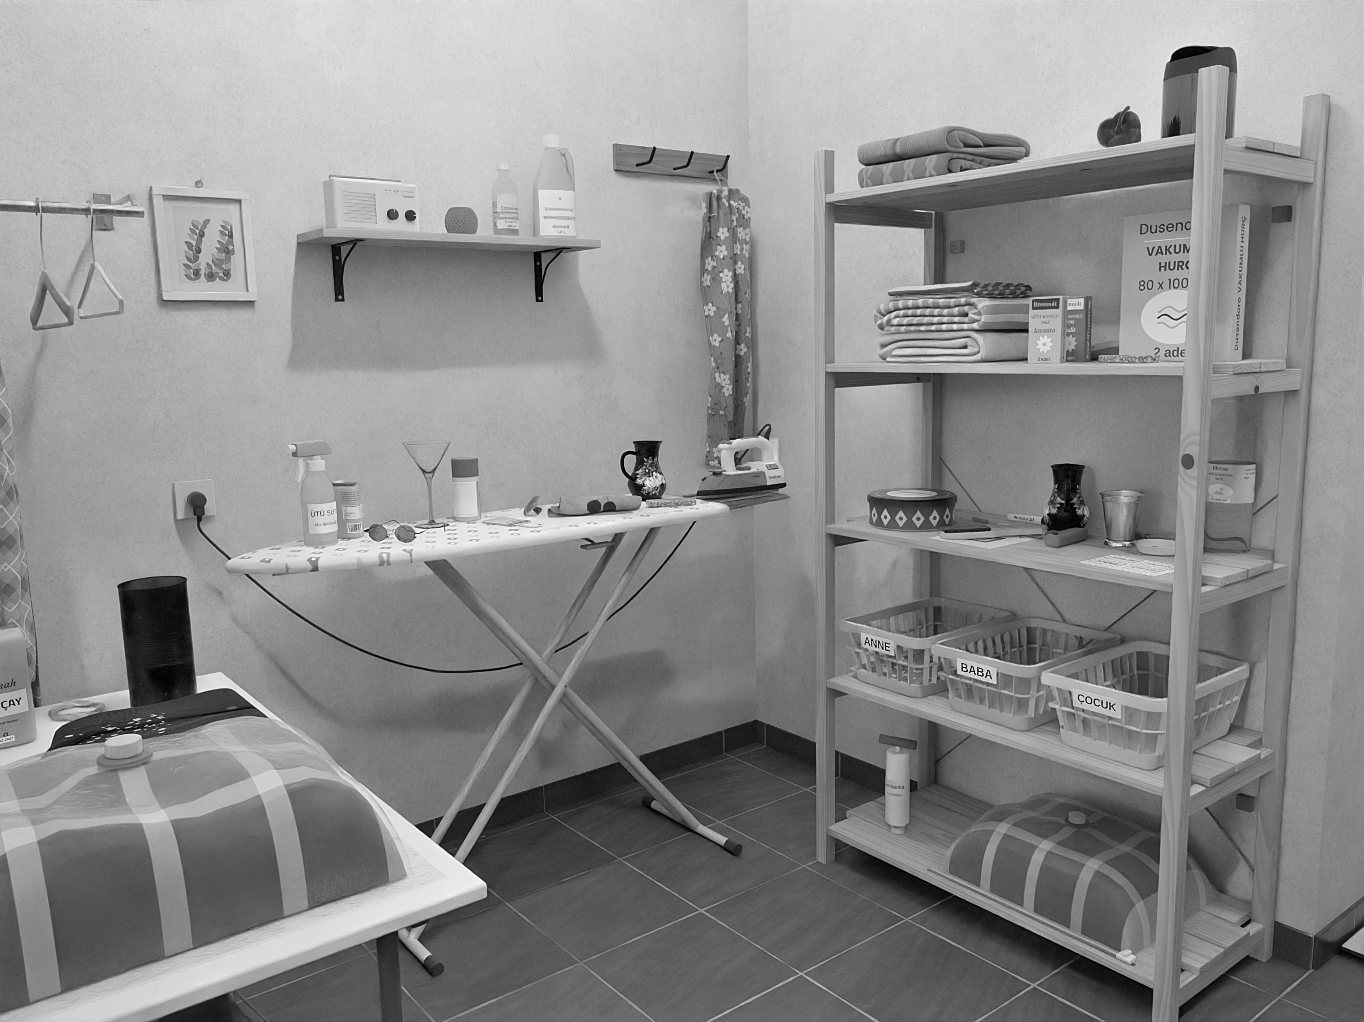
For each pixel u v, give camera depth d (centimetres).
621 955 232.8
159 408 233.4
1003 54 254.0
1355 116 198.3
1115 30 232.0
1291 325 206.4
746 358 322.5
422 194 264.3
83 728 152.2
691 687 335.0
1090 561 208.7
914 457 289.0
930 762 292.1
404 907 110.1
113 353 226.8
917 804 280.8
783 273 320.2
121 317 226.9
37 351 218.3
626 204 300.9
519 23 275.1
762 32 315.6
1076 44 239.4
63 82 216.0
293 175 245.2
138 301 228.6
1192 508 186.1
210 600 244.2
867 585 307.9
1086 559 212.1
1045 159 200.8
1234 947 215.0
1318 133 199.0
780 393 327.1
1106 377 242.8
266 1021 172.2
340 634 263.8
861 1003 214.1
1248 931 218.4
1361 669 221.1
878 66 283.5
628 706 320.7
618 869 270.7
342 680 265.4
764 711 350.1
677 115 308.2
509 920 248.0
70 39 215.9
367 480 263.7
